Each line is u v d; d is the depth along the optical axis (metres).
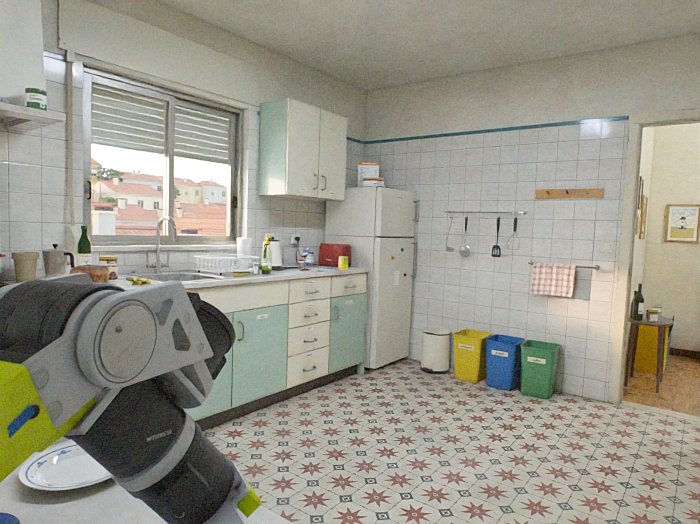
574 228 3.599
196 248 3.251
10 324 0.232
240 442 2.658
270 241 3.426
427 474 2.380
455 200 4.181
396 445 2.690
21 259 2.285
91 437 0.268
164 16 2.968
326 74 4.227
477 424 3.023
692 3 2.709
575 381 3.632
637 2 2.728
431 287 4.354
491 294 4.013
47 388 0.211
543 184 3.725
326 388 3.602
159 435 0.287
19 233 2.424
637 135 3.316
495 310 3.996
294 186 3.552
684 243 4.906
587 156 3.526
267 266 3.125
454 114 4.157
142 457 0.281
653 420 3.180
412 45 3.508
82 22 2.575
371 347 4.025
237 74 3.431
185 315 0.286
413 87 4.393
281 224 3.916
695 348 4.879
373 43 3.497
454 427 2.965
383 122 4.606
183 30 3.080
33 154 2.449
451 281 4.231
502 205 3.929
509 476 2.386
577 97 3.552
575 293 3.611
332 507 2.070
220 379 2.783
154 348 0.261
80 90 2.608
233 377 2.861
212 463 0.317
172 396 0.327
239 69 3.442
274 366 3.132
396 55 3.722
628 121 3.356
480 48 3.516
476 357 3.818
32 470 0.840
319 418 3.032
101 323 0.225
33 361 0.205
